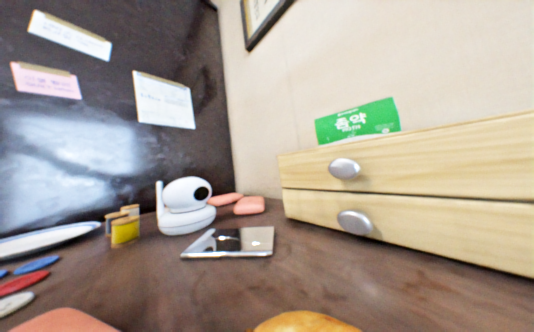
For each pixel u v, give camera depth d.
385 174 0.129
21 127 0.260
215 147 0.534
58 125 0.290
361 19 0.247
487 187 0.092
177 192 0.198
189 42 0.533
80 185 0.296
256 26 0.440
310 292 0.089
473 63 0.165
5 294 0.105
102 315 0.083
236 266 0.118
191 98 0.500
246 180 0.517
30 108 0.270
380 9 0.227
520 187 0.084
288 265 0.115
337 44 0.277
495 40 0.155
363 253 0.123
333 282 0.095
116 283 0.109
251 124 0.489
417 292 0.083
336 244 0.140
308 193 0.188
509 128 0.086
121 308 0.087
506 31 0.150
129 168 0.354
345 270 0.105
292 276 0.103
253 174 0.485
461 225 0.099
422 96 0.195
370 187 0.138
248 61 0.497
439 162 0.106
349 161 0.127
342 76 0.271
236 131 0.564
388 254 0.119
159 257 0.140
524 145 0.083
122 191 0.339
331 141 0.202
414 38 0.200
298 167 0.199
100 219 0.308
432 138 0.108
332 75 0.285
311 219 0.185
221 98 0.593
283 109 0.381
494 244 0.090
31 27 0.287
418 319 0.069
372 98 0.237
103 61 0.355
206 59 0.573
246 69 0.507
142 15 0.435
